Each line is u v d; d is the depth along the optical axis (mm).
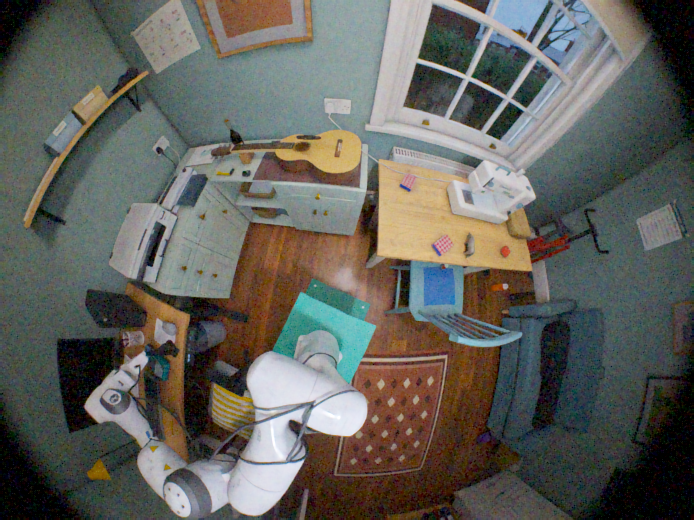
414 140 862
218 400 557
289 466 125
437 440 774
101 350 266
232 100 690
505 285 1123
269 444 144
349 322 593
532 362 646
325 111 769
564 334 562
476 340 413
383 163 852
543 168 644
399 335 1189
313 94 682
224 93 638
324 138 816
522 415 469
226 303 1262
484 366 1019
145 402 333
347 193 838
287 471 118
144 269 519
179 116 720
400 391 1009
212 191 909
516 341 873
